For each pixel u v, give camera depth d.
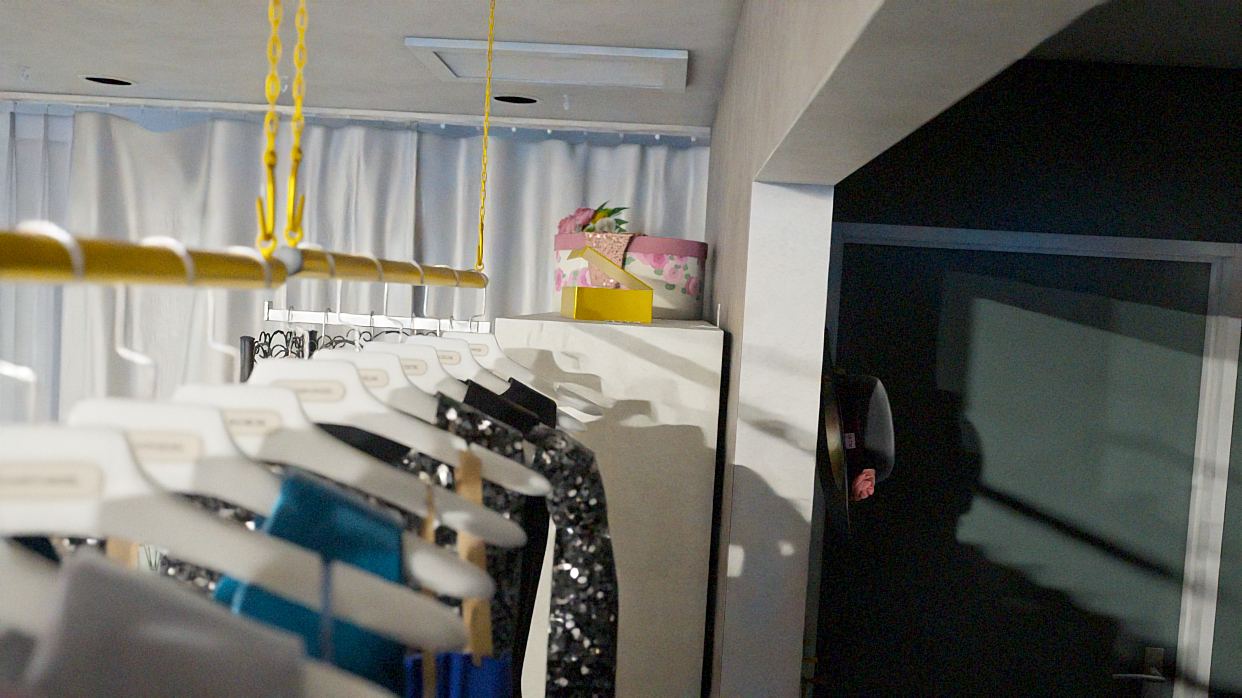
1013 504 2.535
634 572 1.796
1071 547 2.534
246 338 2.222
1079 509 2.528
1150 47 2.242
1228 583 2.445
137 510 0.512
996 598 2.549
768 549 1.569
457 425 1.035
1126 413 2.511
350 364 0.883
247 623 0.430
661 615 1.798
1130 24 2.080
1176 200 2.404
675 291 2.545
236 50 2.796
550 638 1.087
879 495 2.548
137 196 3.742
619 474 1.788
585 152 3.717
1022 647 2.552
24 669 0.423
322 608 0.529
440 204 3.749
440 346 1.390
